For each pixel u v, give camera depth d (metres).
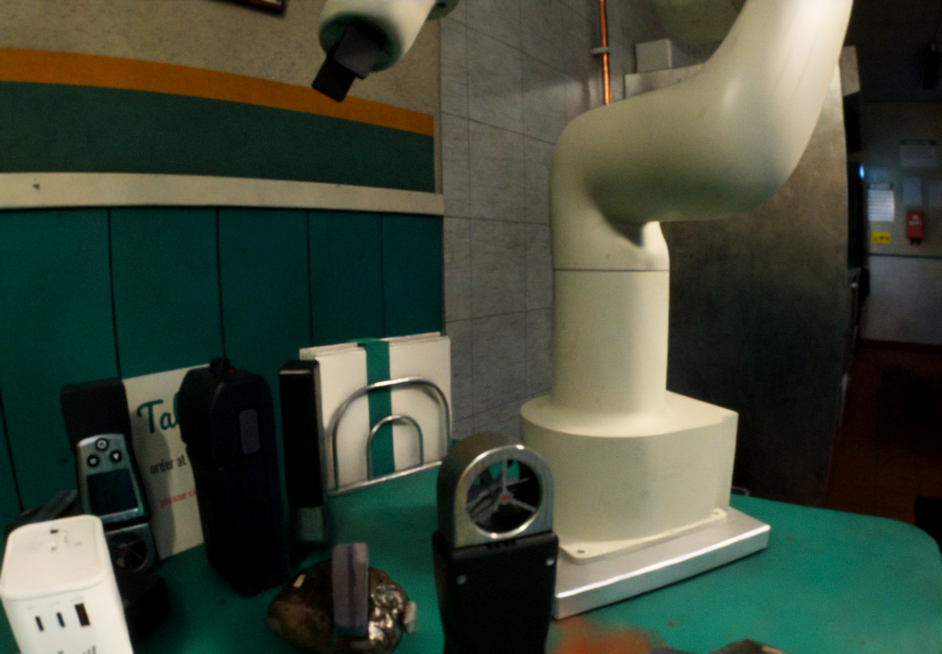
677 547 0.345
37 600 0.184
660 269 0.355
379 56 0.291
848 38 3.613
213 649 0.272
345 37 0.258
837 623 0.268
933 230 4.904
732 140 0.256
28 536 0.230
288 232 0.807
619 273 0.346
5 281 0.512
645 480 0.344
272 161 0.784
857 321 5.053
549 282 1.390
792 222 1.414
